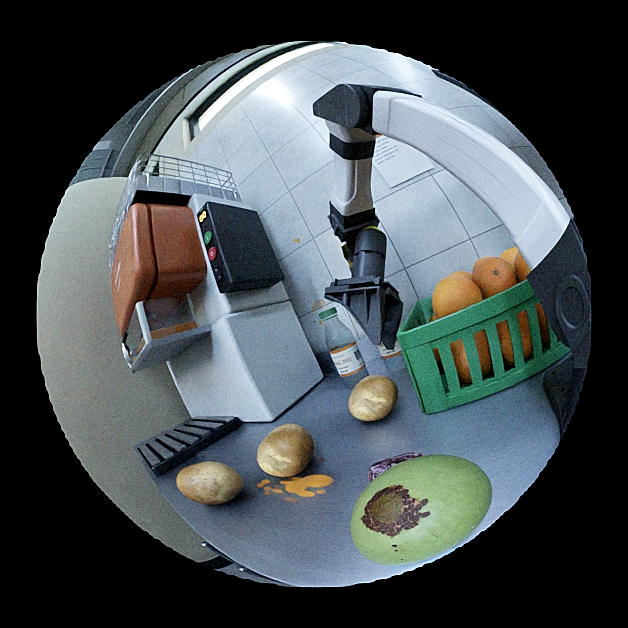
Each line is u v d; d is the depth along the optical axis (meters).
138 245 0.323
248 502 0.172
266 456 0.207
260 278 0.484
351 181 0.288
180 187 0.437
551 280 0.066
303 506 0.151
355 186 0.298
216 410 0.538
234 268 0.429
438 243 0.470
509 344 0.177
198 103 0.889
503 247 0.378
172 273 0.386
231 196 0.611
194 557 0.232
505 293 0.161
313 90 0.497
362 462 0.197
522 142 0.191
